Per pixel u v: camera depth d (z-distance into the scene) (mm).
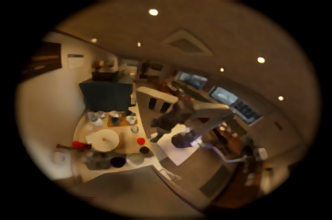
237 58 375
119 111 598
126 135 425
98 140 193
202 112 147
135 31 284
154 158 325
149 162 284
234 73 869
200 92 2635
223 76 1561
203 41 360
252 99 1017
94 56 286
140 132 501
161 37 463
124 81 424
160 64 3731
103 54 419
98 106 422
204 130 311
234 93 1466
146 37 479
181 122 245
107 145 198
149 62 3306
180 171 607
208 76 2131
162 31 306
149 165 242
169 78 4627
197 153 1054
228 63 634
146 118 1640
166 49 975
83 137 218
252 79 574
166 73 4558
